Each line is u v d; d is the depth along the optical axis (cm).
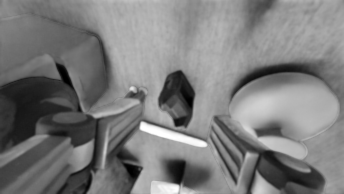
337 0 10.0
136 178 32.6
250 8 11.0
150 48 14.9
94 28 14.6
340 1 10.0
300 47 12.2
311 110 11.1
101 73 17.2
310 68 13.1
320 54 12.3
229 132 5.2
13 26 12.8
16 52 10.6
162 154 31.1
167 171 37.3
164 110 12.7
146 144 29.4
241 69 14.5
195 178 36.8
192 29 12.8
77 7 13.6
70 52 12.1
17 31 12.4
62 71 19.0
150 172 40.5
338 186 25.4
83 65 13.7
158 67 16.3
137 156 34.6
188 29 12.9
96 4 13.0
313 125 11.9
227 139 5.1
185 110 13.9
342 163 21.1
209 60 14.5
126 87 19.4
